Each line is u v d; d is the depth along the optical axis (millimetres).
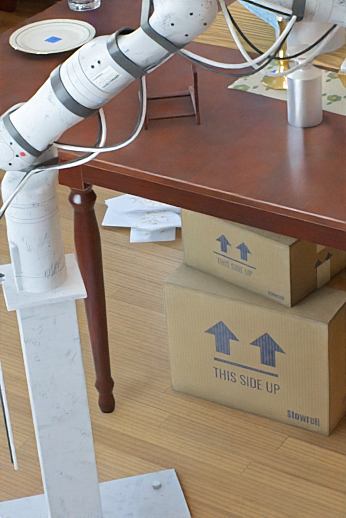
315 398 3130
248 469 3093
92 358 3491
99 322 3154
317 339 3039
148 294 3723
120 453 3169
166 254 3890
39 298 2425
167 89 3031
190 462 3127
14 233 2389
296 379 3131
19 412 3323
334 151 2737
